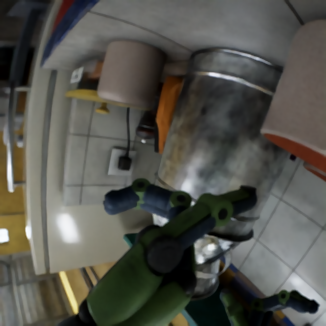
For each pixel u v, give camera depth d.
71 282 3.173
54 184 0.592
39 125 0.448
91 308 0.108
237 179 0.188
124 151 0.563
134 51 0.163
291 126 0.067
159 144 0.359
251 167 0.179
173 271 0.125
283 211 0.518
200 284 0.299
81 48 0.192
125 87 0.192
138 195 0.146
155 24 0.107
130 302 0.105
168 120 0.327
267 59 0.111
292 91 0.061
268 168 0.182
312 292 0.482
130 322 0.110
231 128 0.161
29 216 0.612
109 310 0.105
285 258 0.539
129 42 0.155
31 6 0.604
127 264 0.106
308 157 0.113
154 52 0.169
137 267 0.105
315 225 0.449
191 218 0.108
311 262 0.475
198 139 0.182
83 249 0.836
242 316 0.201
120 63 0.173
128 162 0.571
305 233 0.477
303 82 0.054
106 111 0.354
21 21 0.839
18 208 3.878
